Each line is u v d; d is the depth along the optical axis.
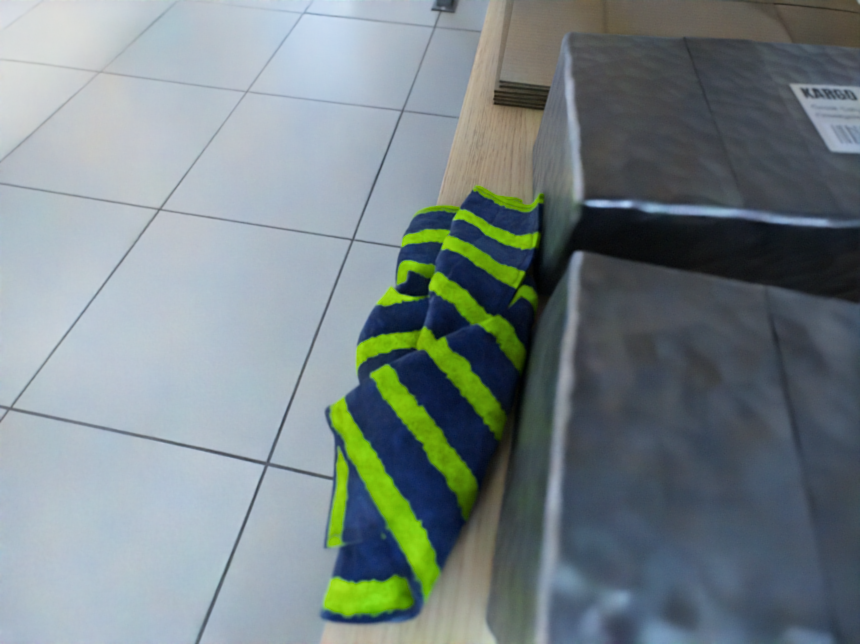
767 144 0.221
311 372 0.458
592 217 0.213
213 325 0.489
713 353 0.158
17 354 0.471
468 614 0.204
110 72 0.765
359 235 0.560
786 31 0.444
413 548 0.200
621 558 0.123
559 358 0.165
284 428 0.426
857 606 0.117
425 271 0.286
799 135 0.225
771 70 0.258
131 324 0.490
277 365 0.462
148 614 0.347
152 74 0.763
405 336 0.278
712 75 0.255
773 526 0.128
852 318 0.165
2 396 0.445
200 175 0.623
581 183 0.208
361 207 0.587
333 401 0.441
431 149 0.652
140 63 0.781
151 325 0.489
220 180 0.617
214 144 0.661
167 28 0.849
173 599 0.352
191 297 0.510
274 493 0.394
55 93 0.731
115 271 0.531
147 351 0.472
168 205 0.591
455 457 0.224
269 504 0.389
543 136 0.325
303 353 0.470
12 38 0.828
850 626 0.114
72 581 0.359
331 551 0.369
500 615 0.170
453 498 0.215
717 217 0.201
